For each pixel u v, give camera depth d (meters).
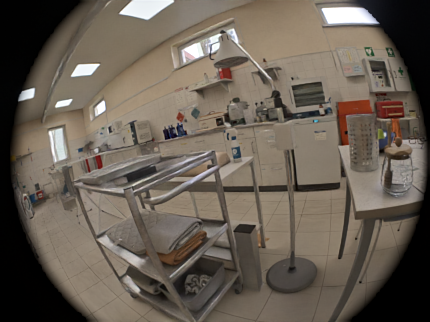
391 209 0.264
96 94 5.182
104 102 4.935
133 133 3.631
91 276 1.111
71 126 5.632
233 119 2.607
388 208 0.269
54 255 1.323
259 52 2.538
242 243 0.881
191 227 0.702
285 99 2.561
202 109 3.293
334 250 1.049
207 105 3.224
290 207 0.884
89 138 6.115
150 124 4.049
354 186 0.421
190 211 2.340
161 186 1.101
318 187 2.050
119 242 0.759
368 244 0.337
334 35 1.873
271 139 2.224
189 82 3.283
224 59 0.786
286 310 0.708
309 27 2.025
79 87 3.926
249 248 0.868
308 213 1.668
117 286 1.038
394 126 0.620
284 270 0.999
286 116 2.455
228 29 2.818
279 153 2.216
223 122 2.797
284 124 0.798
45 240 1.647
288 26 2.179
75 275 1.071
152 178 0.523
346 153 0.728
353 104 1.958
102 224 2.240
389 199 0.290
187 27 2.952
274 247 1.326
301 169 2.102
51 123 4.806
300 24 2.075
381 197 0.314
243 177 2.540
